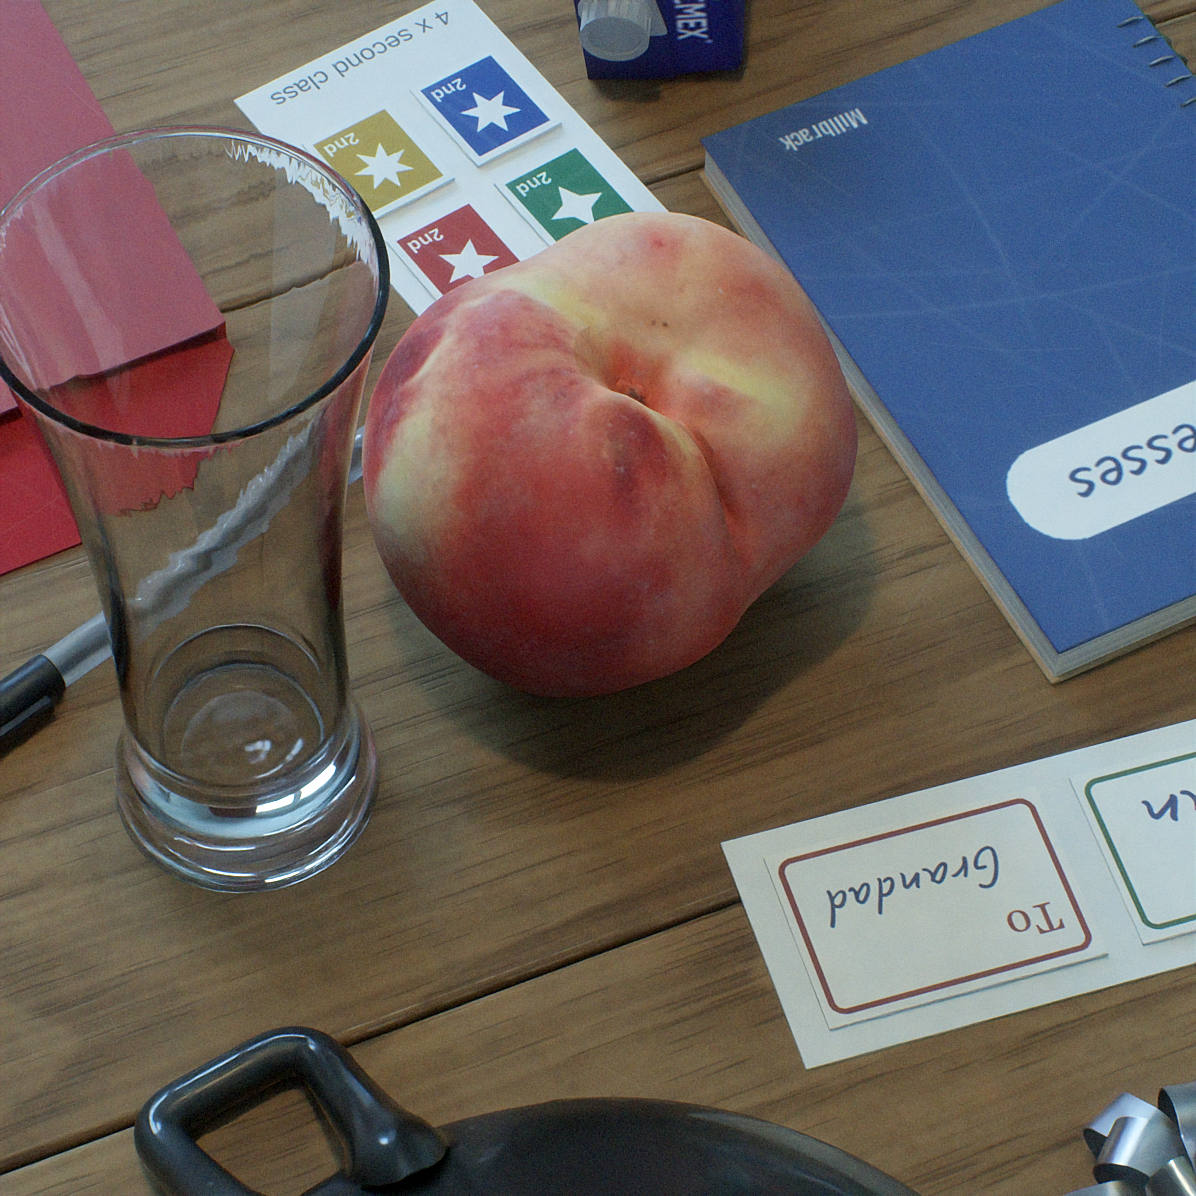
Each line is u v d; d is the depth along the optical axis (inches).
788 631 27.75
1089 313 28.97
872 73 31.06
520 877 26.49
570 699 27.38
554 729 27.22
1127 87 30.36
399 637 27.68
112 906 26.31
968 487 27.97
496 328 25.47
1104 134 30.06
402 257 29.72
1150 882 26.43
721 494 25.68
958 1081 25.58
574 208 30.04
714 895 26.43
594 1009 25.88
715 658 27.61
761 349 25.72
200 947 26.13
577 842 26.66
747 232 29.91
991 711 27.36
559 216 29.99
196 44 31.16
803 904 26.29
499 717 27.28
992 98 30.27
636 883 26.47
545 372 25.20
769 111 30.79
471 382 25.28
